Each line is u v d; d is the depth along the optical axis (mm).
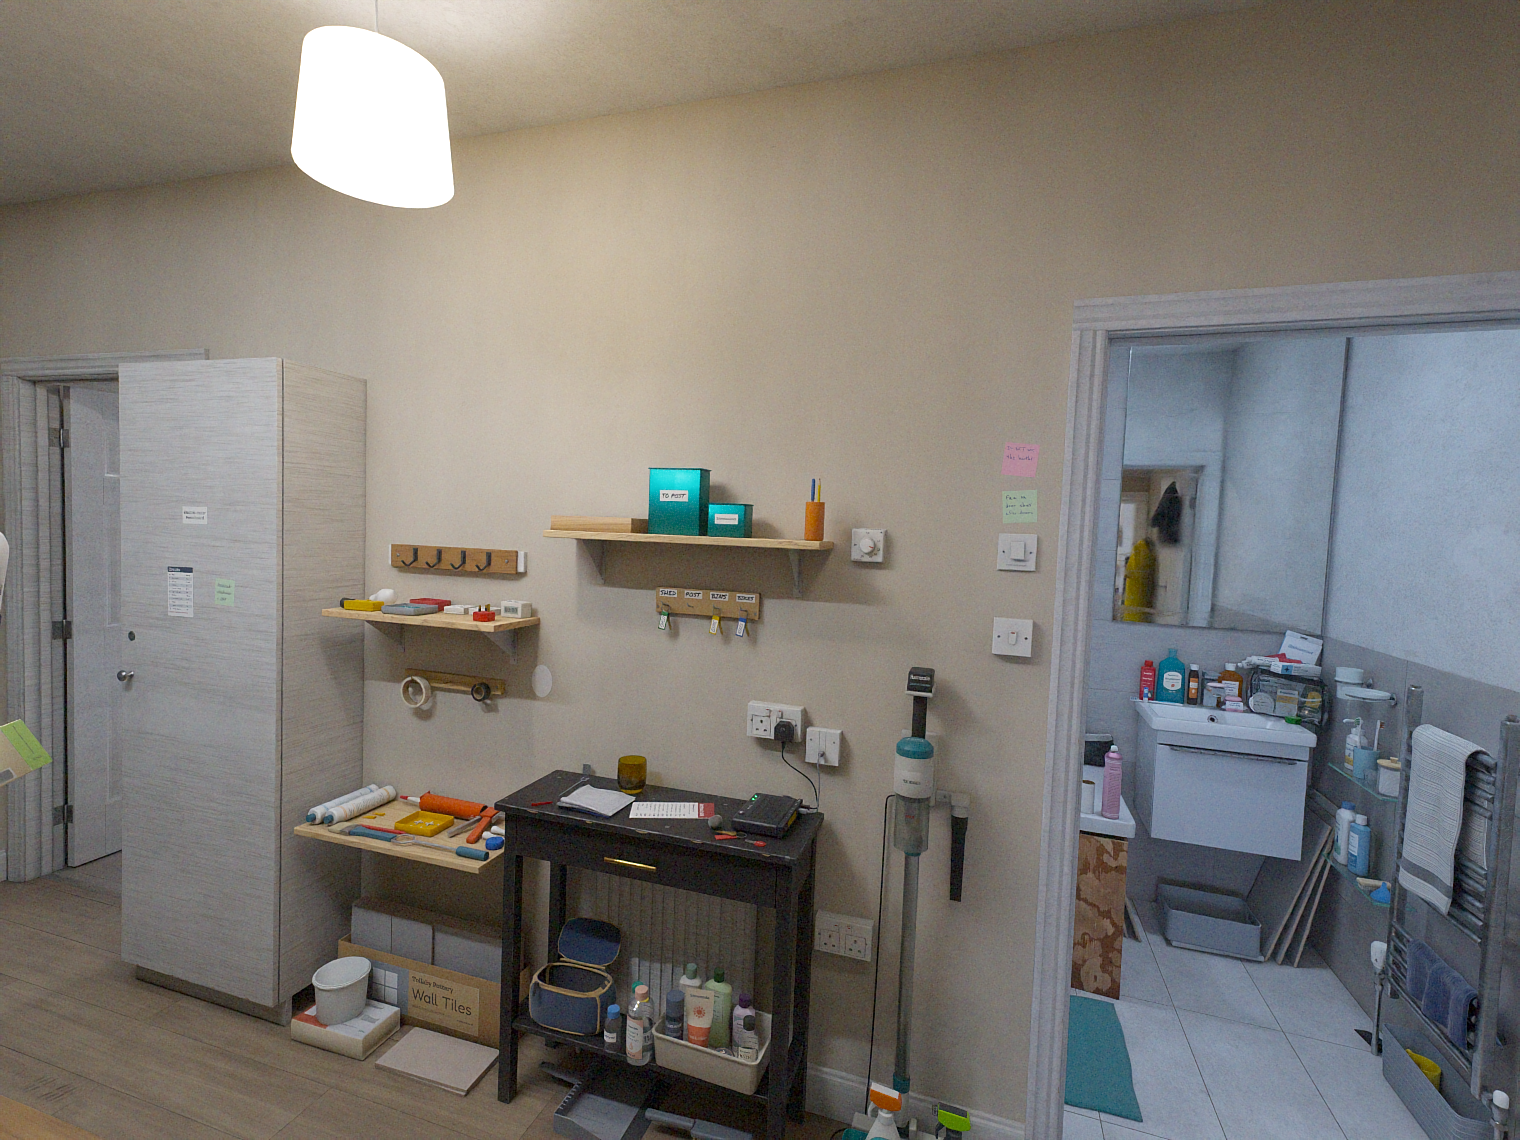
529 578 2129
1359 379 2697
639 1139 1797
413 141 1344
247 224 2420
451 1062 2004
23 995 2258
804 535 1773
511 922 1866
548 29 1657
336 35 1296
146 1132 1781
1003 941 1744
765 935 1937
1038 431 1674
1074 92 1625
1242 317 1532
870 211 1776
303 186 2339
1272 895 2784
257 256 2413
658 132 1944
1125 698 3080
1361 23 1460
